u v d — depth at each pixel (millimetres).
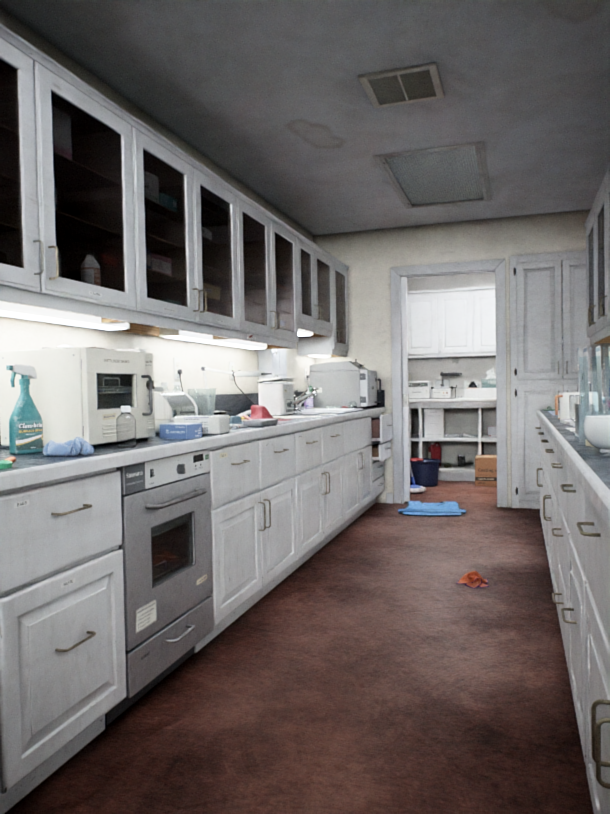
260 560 3027
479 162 4110
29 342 2495
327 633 2781
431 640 2683
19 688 1562
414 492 6341
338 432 4369
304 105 3243
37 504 1625
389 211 5233
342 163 4092
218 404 4026
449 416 7683
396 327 5784
